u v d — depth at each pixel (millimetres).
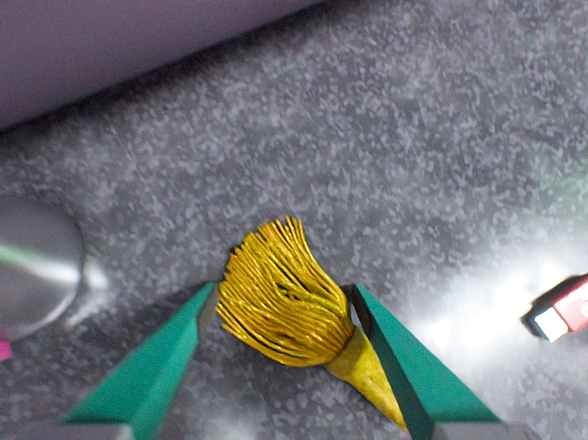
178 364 101
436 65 203
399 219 170
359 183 177
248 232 168
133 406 76
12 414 142
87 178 179
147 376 86
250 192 176
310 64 204
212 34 204
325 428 139
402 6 219
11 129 190
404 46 208
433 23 214
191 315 119
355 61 204
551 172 178
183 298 158
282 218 171
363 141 185
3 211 130
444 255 163
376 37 211
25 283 130
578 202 172
